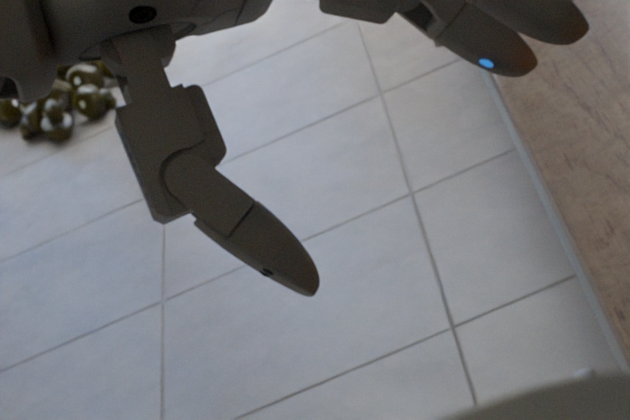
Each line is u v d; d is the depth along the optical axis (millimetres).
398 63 3283
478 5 502
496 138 2823
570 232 597
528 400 92
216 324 2681
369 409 2285
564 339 2229
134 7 483
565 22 492
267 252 501
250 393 2455
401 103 3113
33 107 3788
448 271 2512
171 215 496
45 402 2702
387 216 2749
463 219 2630
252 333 2606
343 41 3512
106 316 2876
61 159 3627
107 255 3092
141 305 2854
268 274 504
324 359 2448
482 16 545
